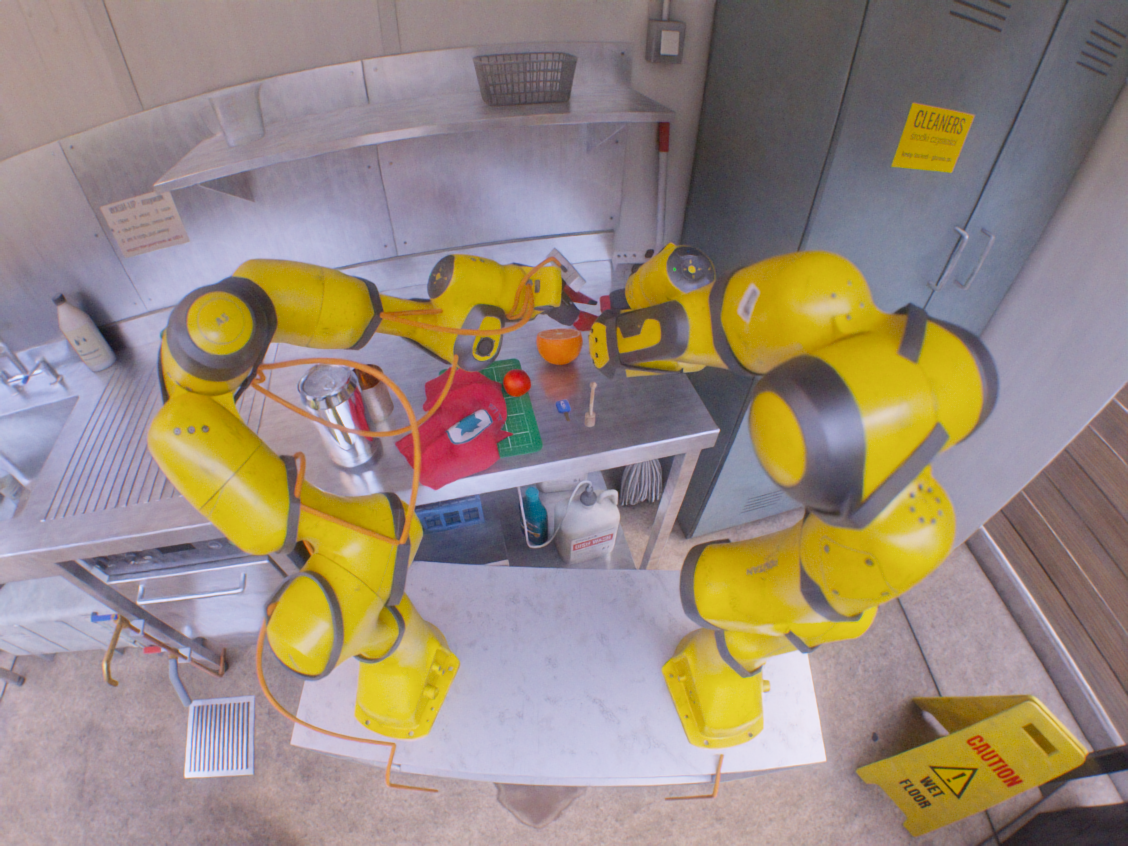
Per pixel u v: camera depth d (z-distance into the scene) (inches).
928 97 26.56
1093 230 34.36
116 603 38.26
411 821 45.53
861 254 36.73
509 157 44.15
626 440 37.24
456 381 40.93
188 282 43.66
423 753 28.08
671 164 48.34
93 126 30.05
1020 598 57.20
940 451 12.07
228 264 43.84
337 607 19.92
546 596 35.92
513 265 30.39
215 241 41.66
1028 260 42.60
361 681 28.24
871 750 49.06
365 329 25.11
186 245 40.86
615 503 57.61
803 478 11.84
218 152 30.70
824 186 31.22
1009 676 52.72
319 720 29.00
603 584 36.57
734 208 43.24
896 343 11.82
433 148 41.68
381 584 22.02
